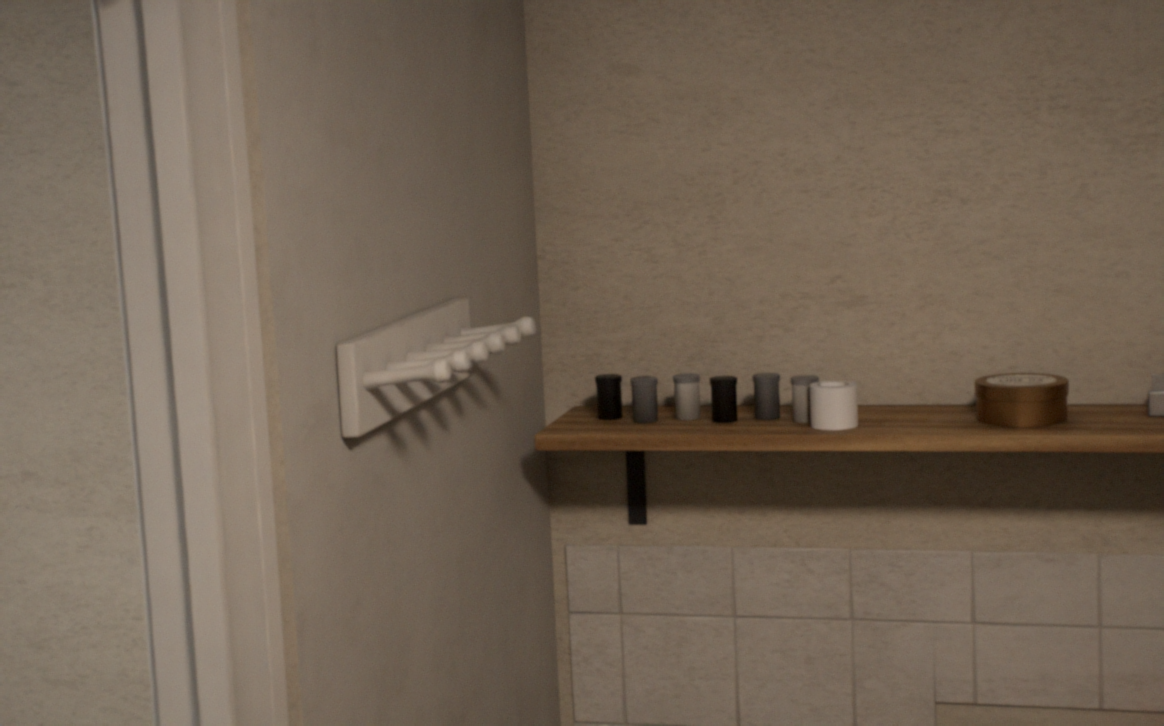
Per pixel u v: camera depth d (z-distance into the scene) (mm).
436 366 1705
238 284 1513
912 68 2248
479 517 2137
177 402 1529
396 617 1861
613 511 2424
